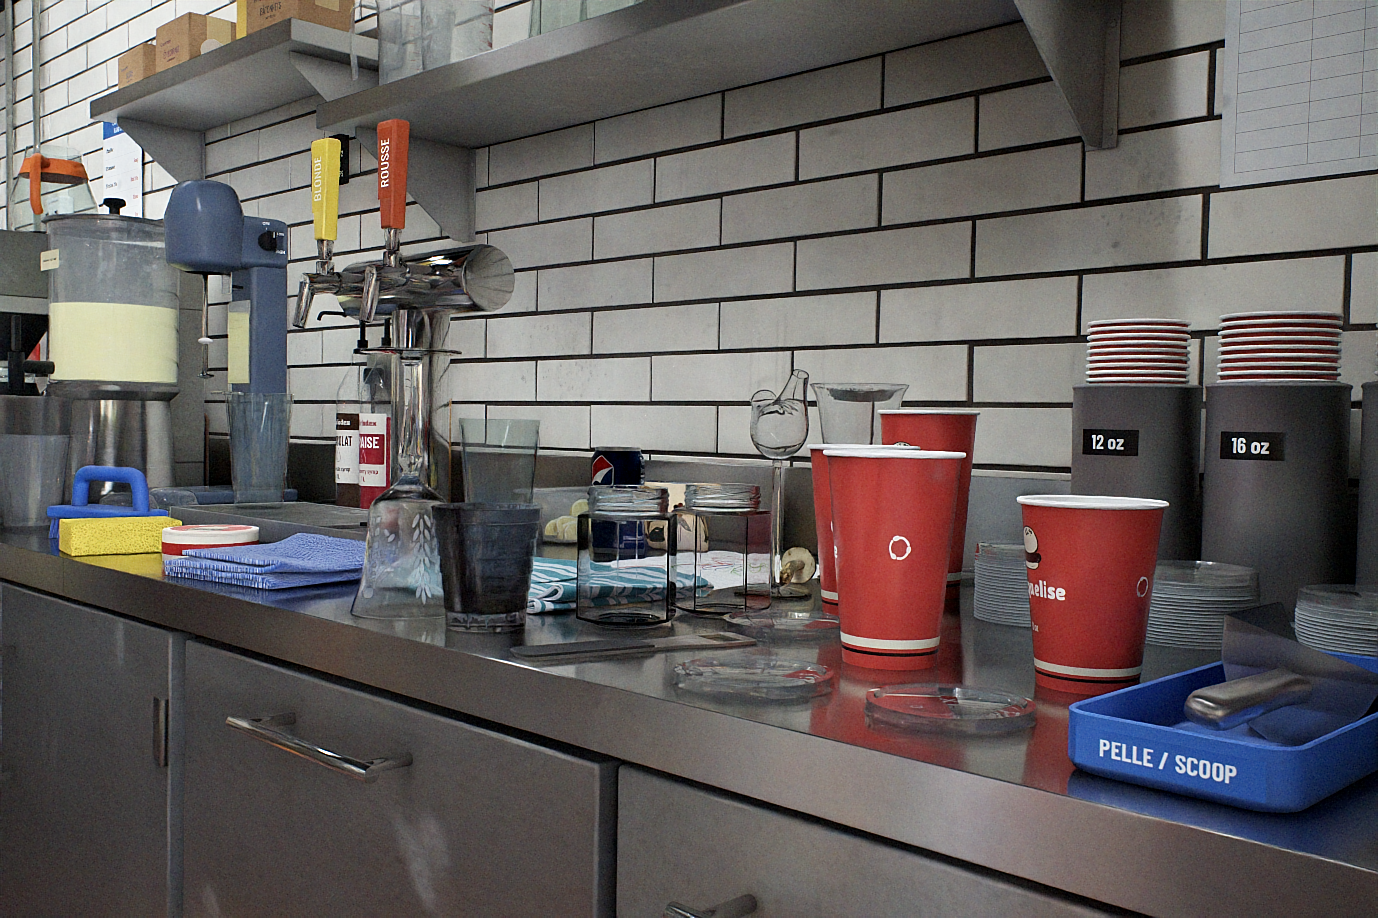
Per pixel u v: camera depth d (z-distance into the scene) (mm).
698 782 698
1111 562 720
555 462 1814
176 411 2465
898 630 790
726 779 666
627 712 719
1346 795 539
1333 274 1104
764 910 652
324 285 1664
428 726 859
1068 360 1278
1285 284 1132
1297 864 466
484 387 1967
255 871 1035
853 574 799
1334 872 457
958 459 798
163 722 1146
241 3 2177
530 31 1875
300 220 2359
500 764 803
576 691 750
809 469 1486
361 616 968
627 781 724
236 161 2534
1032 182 1304
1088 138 1223
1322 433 988
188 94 2318
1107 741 550
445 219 1947
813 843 629
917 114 1401
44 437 1779
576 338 1811
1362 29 1082
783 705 688
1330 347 997
